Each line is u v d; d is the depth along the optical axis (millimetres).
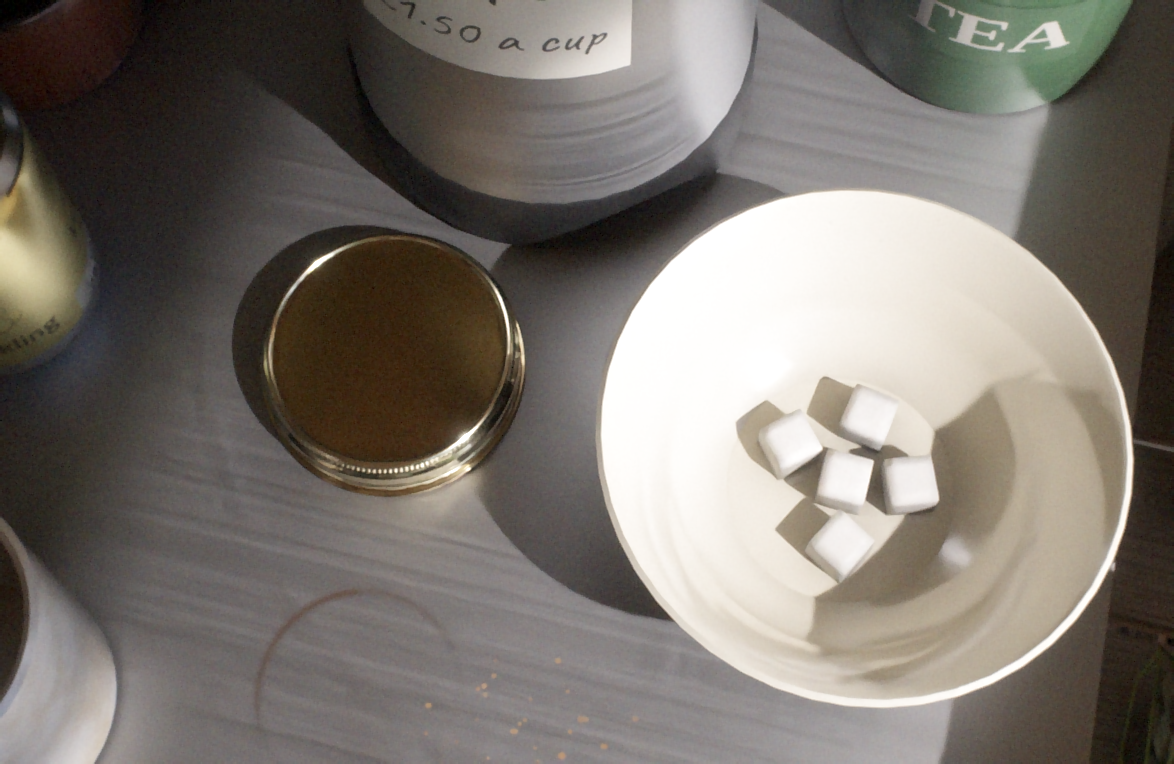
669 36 492
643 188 567
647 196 571
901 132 610
